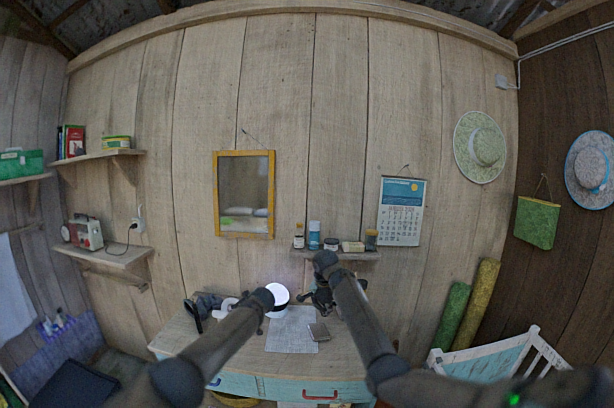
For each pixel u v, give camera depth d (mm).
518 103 840
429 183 974
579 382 71
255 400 894
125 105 885
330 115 916
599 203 415
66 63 716
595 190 415
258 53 848
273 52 848
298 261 1069
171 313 1169
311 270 1079
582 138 474
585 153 437
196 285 1115
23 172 517
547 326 623
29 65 420
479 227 1018
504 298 970
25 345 488
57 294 880
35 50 412
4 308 380
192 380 249
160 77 859
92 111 881
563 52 436
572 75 437
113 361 1188
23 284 582
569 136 548
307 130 933
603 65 254
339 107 907
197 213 1022
